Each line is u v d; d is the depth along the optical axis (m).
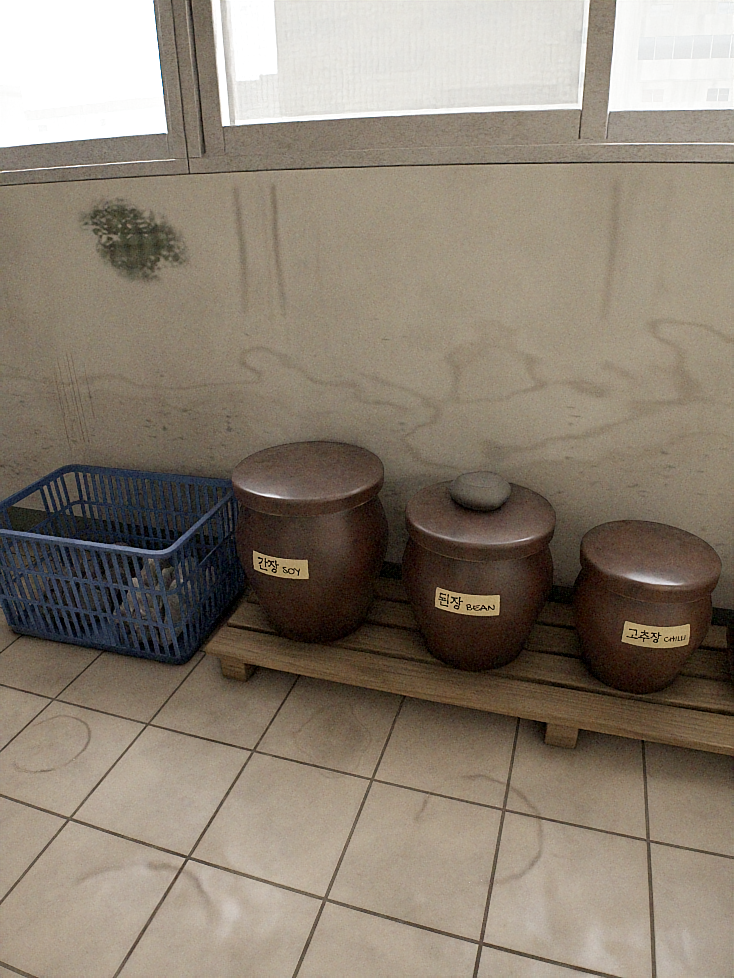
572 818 0.918
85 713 1.125
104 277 1.303
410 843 0.890
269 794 0.969
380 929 0.782
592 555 1.004
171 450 1.429
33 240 1.317
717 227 0.957
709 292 0.996
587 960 0.739
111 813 0.938
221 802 0.956
